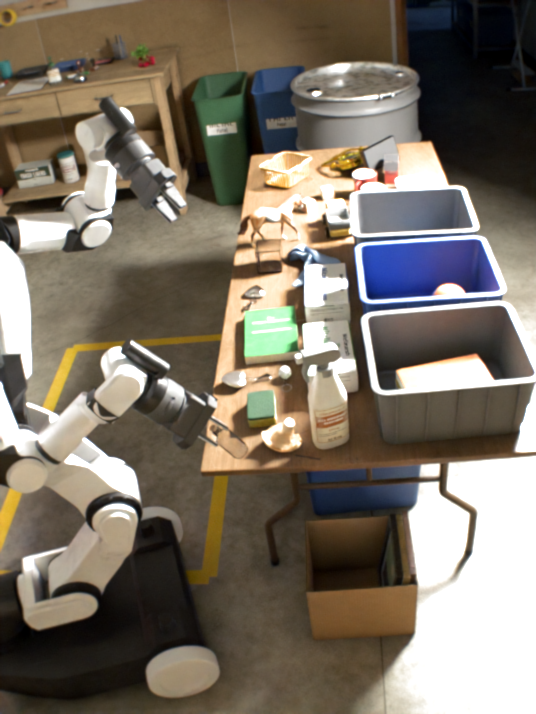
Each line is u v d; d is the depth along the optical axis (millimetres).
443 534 2275
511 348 1620
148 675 1835
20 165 4531
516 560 2155
